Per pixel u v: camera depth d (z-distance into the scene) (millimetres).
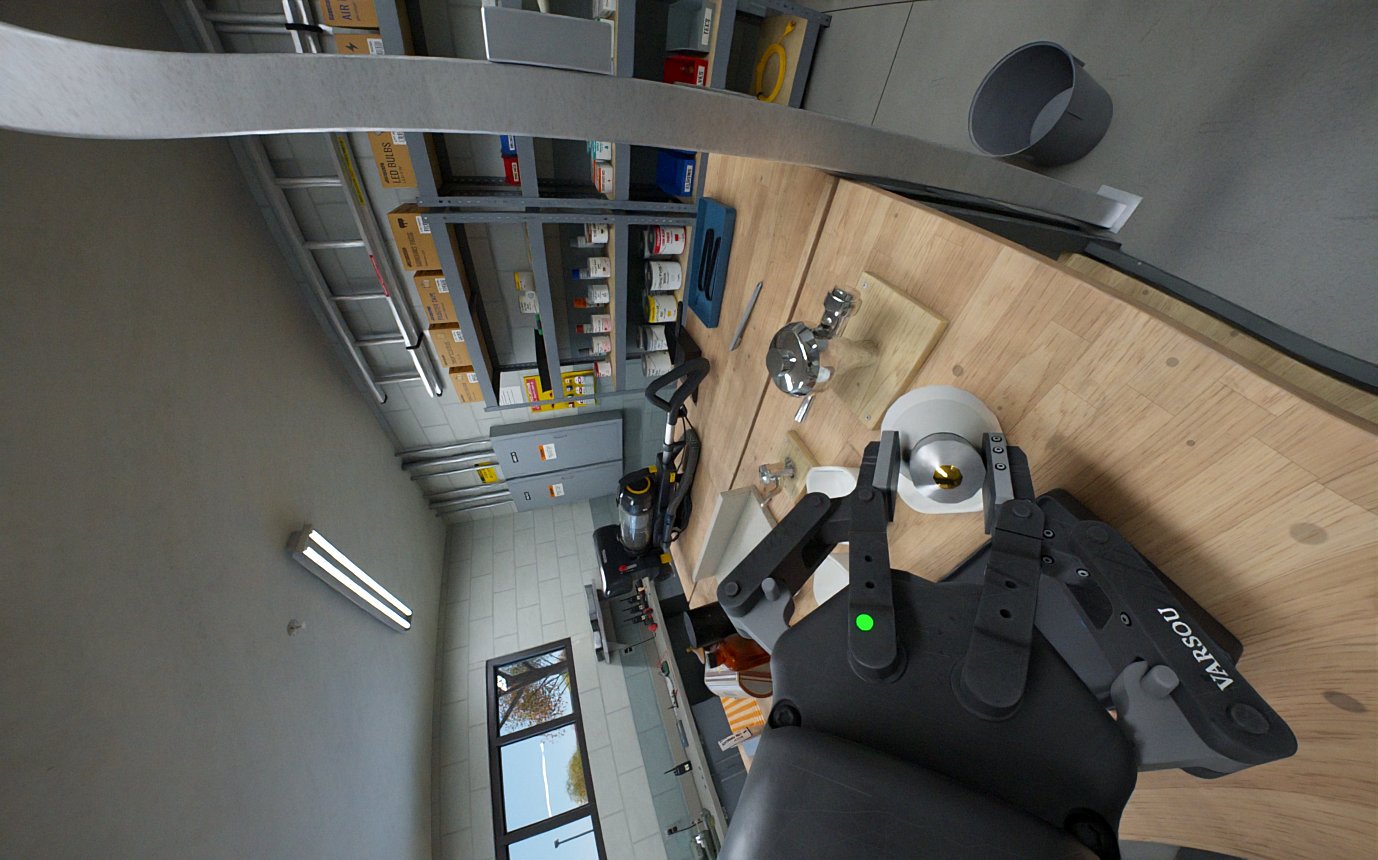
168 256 1034
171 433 1005
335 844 1242
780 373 433
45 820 592
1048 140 722
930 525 454
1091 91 669
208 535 1087
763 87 1797
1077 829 53
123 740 701
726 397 989
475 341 1932
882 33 1249
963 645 86
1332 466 165
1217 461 214
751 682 836
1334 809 172
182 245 1091
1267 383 187
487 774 2256
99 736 666
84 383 758
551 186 1915
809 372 413
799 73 1571
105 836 648
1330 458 165
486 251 2043
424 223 1541
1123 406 264
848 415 570
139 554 839
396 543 2493
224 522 1165
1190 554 230
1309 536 174
